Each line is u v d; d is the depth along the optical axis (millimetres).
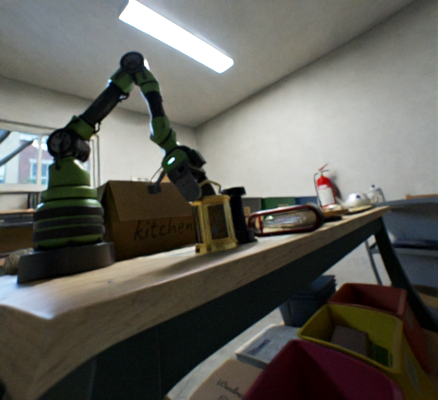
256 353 1109
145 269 356
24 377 170
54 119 2529
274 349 1119
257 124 3285
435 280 2023
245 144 3394
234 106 3589
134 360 244
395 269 1436
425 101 2112
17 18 1803
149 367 252
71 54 2158
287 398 824
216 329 342
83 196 507
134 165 3083
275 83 3146
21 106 2332
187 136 3963
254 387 748
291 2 1969
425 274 2047
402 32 2276
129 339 246
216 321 346
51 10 1750
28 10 1751
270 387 789
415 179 2096
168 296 238
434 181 2032
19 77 2340
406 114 2173
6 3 1724
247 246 463
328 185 2460
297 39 2416
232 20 2077
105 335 188
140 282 253
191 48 2257
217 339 338
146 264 423
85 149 575
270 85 3195
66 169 512
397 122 2209
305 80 2867
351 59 2522
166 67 2556
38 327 176
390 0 2184
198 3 1863
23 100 2360
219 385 938
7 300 285
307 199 1700
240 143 3456
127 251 662
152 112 578
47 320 168
